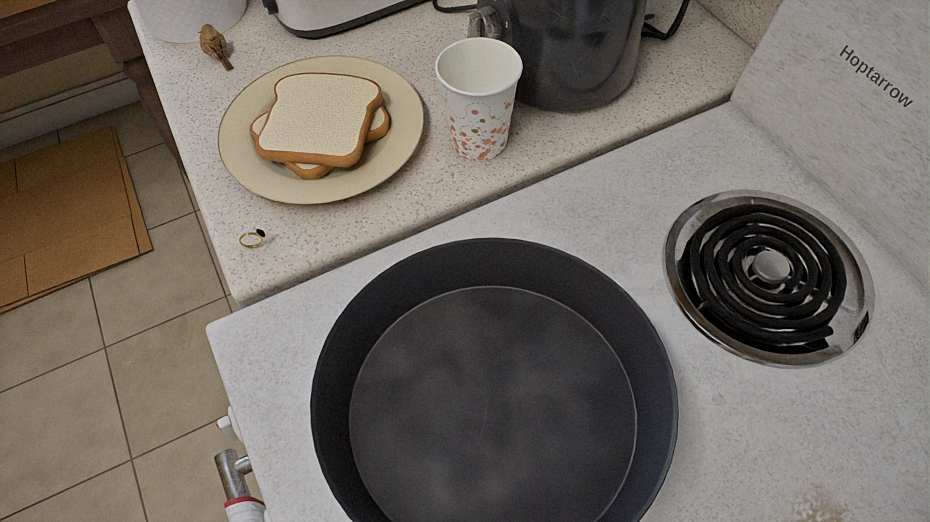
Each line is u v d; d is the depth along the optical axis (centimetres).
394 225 59.5
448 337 51.4
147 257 168.5
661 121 67.2
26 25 104.9
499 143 62.3
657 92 68.8
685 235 58.7
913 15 49.7
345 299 55.6
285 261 57.4
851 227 59.3
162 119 133.8
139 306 160.3
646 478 42.4
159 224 174.4
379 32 74.8
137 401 146.5
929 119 50.9
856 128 56.5
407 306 52.5
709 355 52.4
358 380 49.5
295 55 72.8
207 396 147.1
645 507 40.0
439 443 46.7
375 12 74.5
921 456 47.5
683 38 73.8
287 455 48.2
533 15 58.3
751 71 64.4
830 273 55.0
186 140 65.7
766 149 64.7
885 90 53.3
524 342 51.1
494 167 63.2
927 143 51.6
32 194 178.9
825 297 53.9
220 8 73.1
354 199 61.2
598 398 48.5
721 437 48.6
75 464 138.4
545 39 59.3
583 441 46.7
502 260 52.4
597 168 63.5
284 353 52.9
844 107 57.0
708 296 54.0
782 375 51.3
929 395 50.1
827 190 61.4
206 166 63.7
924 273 55.1
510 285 53.8
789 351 52.1
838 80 56.7
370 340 50.7
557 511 44.0
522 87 64.8
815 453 47.8
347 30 75.1
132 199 178.4
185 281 164.3
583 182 62.5
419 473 45.6
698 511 45.7
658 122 67.1
